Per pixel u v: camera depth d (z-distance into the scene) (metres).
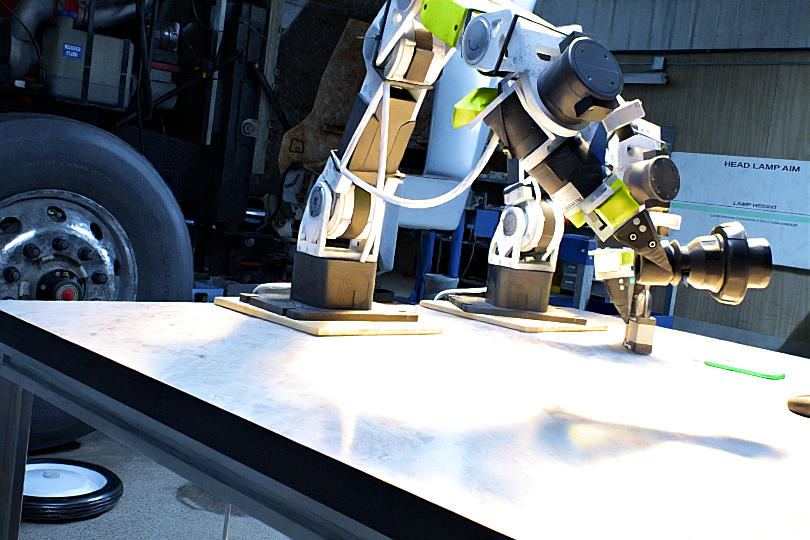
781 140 8.297
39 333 0.867
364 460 0.582
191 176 3.989
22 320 0.895
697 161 8.812
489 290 1.408
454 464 0.600
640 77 9.127
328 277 1.101
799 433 0.840
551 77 0.784
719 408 0.909
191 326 0.978
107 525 2.530
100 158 2.972
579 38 0.782
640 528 0.522
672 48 9.105
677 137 9.011
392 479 0.552
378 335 1.082
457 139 3.931
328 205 1.098
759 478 0.665
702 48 8.883
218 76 3.925
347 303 1.124
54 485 2.586
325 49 5.845
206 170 4.034
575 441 0.702
